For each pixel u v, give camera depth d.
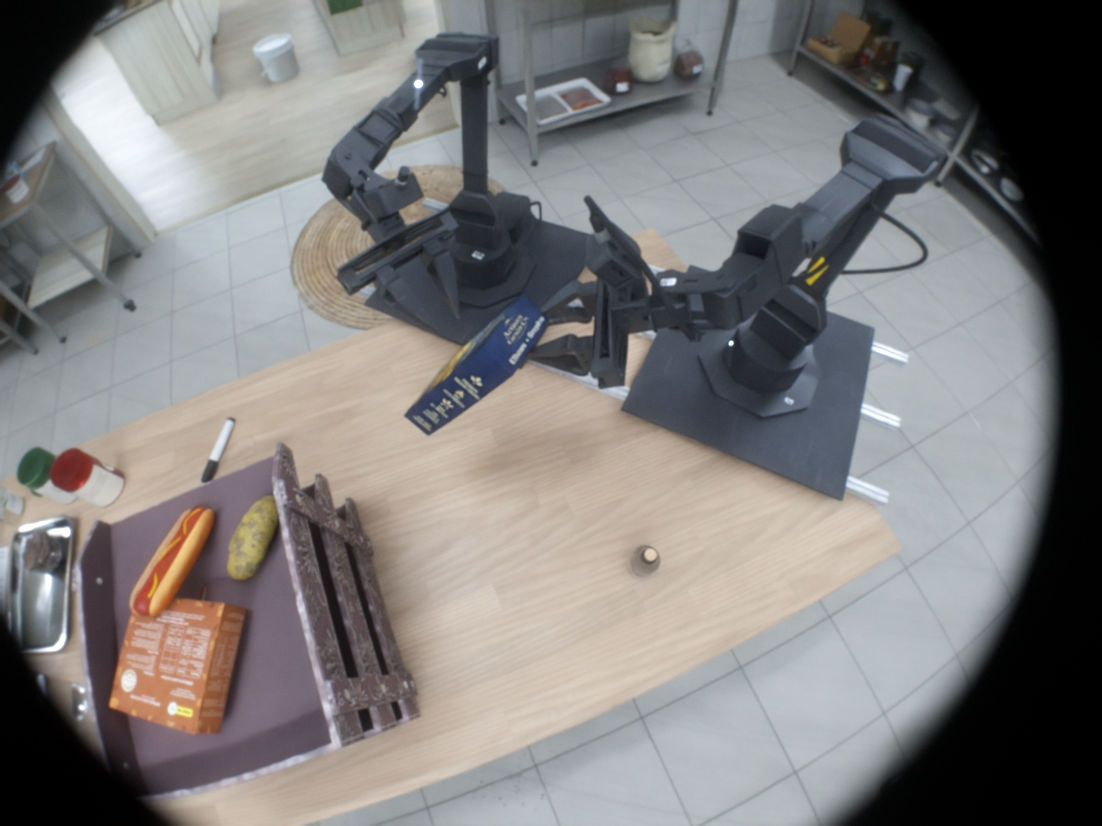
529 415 0.868
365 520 0.797
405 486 0.821
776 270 0.441
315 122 3.090
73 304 2.441
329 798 0.593
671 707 1.308
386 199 0.443
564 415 0.862
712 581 0.699
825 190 0.469
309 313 2.201
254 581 0.528
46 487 0.794
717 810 1.155
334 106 3.176
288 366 0.975
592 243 0.422
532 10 2.398
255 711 0.457
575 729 1.305
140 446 0.911
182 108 3.379
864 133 0.491
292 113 3.198
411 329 0.994
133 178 3.043
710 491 0.769
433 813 1.219
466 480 0.816
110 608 0.514
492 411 0.879
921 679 1.241
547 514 0.775
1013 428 1.596
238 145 3.062
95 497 0.814
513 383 0.906
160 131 3.355
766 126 2.644
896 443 1.631
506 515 0.780
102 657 0.465
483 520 0.779
